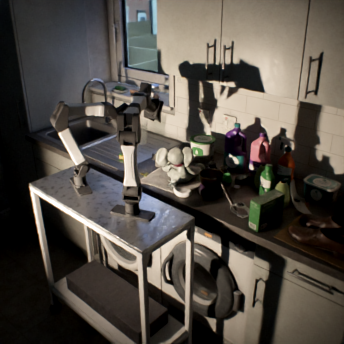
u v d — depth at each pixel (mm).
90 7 2906
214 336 2272
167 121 2704
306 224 1757
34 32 2638
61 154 2565
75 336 2369
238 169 2235
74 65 2952
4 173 3330
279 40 1658
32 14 2589
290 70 1672
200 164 2238
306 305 1716
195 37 1933
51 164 2779
